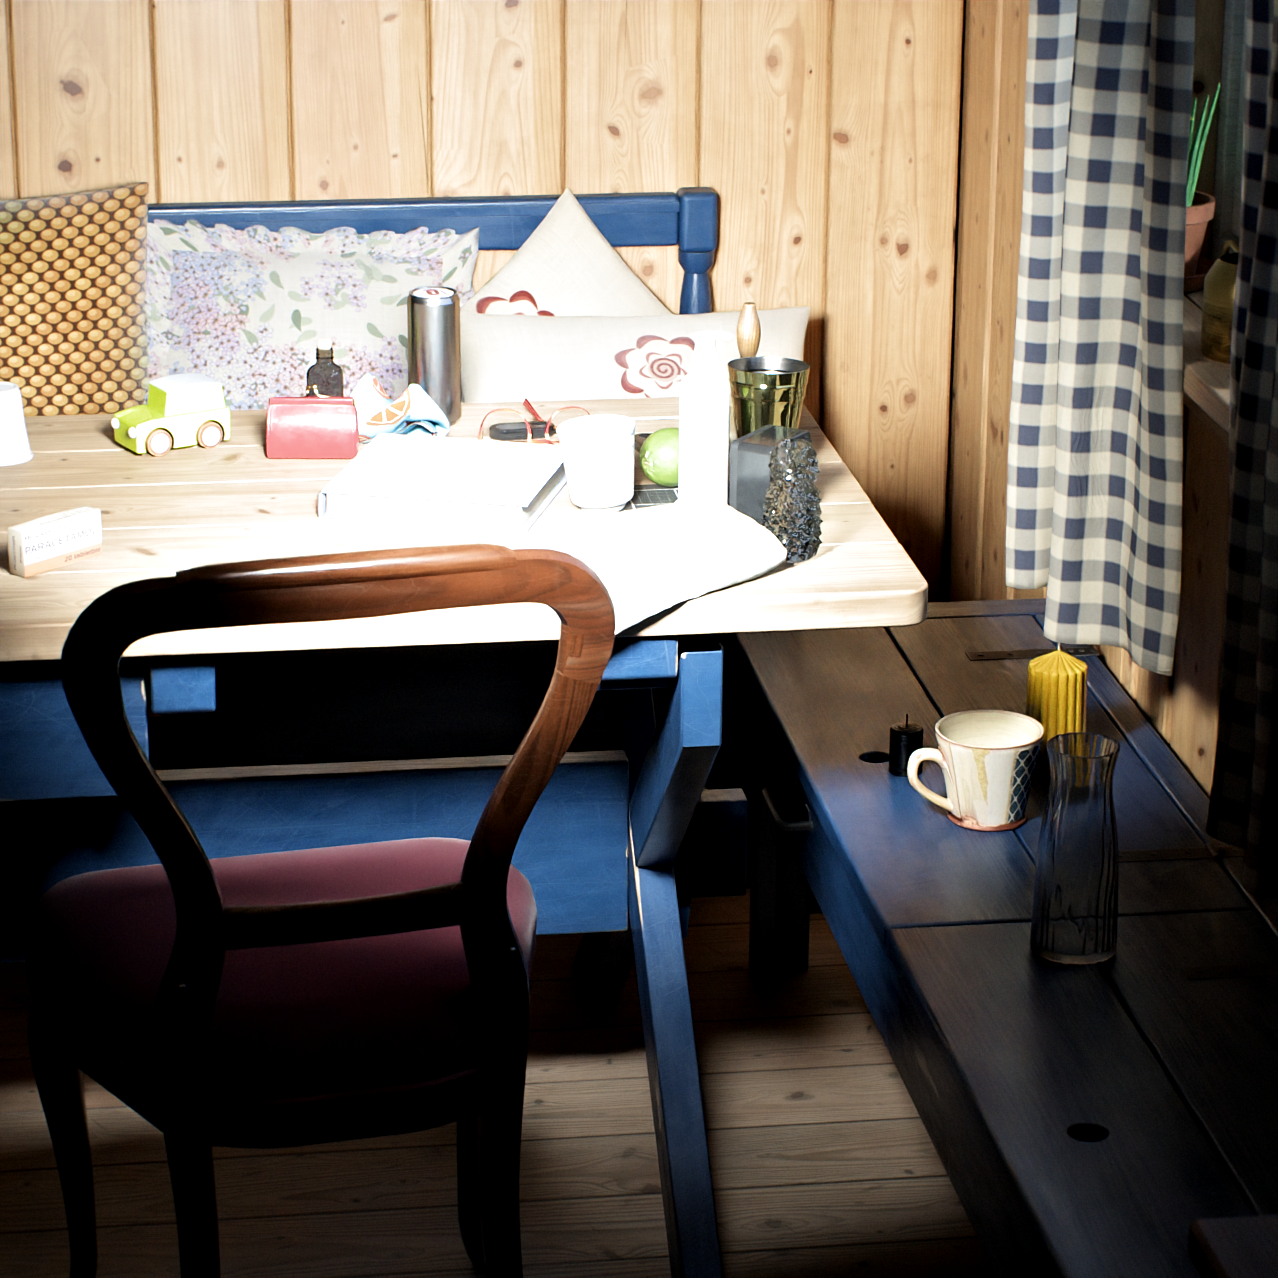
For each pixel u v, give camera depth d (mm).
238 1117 3307
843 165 4952
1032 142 3879
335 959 3379
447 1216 3951
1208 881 3660
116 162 4816
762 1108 4198
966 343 4976
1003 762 3739
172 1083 3275
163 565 3608
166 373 4744
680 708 3564
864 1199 3993
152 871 3579
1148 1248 2950
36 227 4664
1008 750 3733
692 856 3981
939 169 4975
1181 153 3597
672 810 3758
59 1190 4002
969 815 3779
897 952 3500
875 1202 3987
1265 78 3259
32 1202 3975
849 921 3882
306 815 3903
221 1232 3915
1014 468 4002
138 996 3346
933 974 3446
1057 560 3846
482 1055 3357
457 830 3933
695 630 3532
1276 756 3198
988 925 3554
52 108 4782
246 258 4777
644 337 4675
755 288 4990
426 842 3658
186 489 3848
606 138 4896
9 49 4761
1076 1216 3000
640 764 3997
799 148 4937
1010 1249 3215
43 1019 3515
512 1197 3390
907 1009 3606
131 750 3142
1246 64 3283
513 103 4863
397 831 3923
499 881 3291
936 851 3729
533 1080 4263
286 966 3365
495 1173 3380
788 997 4482
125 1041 3351
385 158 4863
